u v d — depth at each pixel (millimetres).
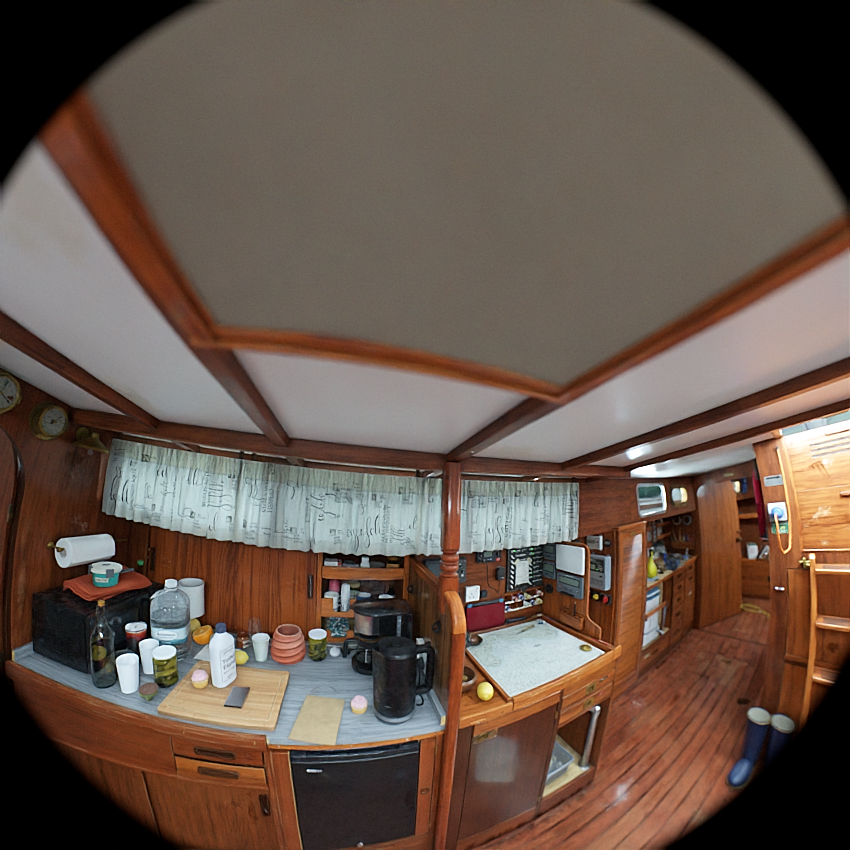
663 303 155
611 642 1159
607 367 264
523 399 488
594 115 55
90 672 265
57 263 108
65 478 462
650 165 66
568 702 618
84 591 382
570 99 51
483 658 872
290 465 1003
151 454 738
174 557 863
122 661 342
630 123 52
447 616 677
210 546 948
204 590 870
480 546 1083
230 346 239
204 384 428
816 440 455
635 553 1403
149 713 276
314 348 265
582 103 51
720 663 883
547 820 362
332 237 138
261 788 289
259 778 300
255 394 452
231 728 355
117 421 555
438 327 234
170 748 252
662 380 364
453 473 849
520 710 565
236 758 309
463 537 1078
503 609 1214
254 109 55
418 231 136
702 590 1554
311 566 1069
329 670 752
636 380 378
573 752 650
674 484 1848
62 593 339
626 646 1168
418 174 99
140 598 569
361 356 279
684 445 810
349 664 816
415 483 1085
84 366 302
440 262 160
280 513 884
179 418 608
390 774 409
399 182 103
